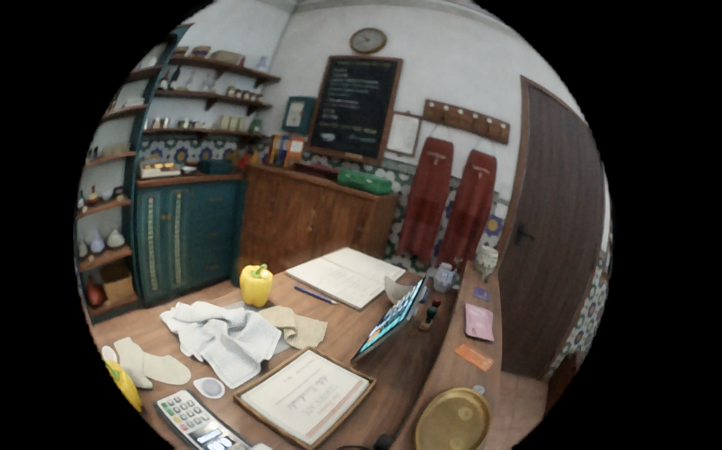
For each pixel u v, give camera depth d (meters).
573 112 0.944
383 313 0.811
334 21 1.735
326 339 0.640
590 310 1.108
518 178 1.393
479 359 0.428
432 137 1.581
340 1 1.639
